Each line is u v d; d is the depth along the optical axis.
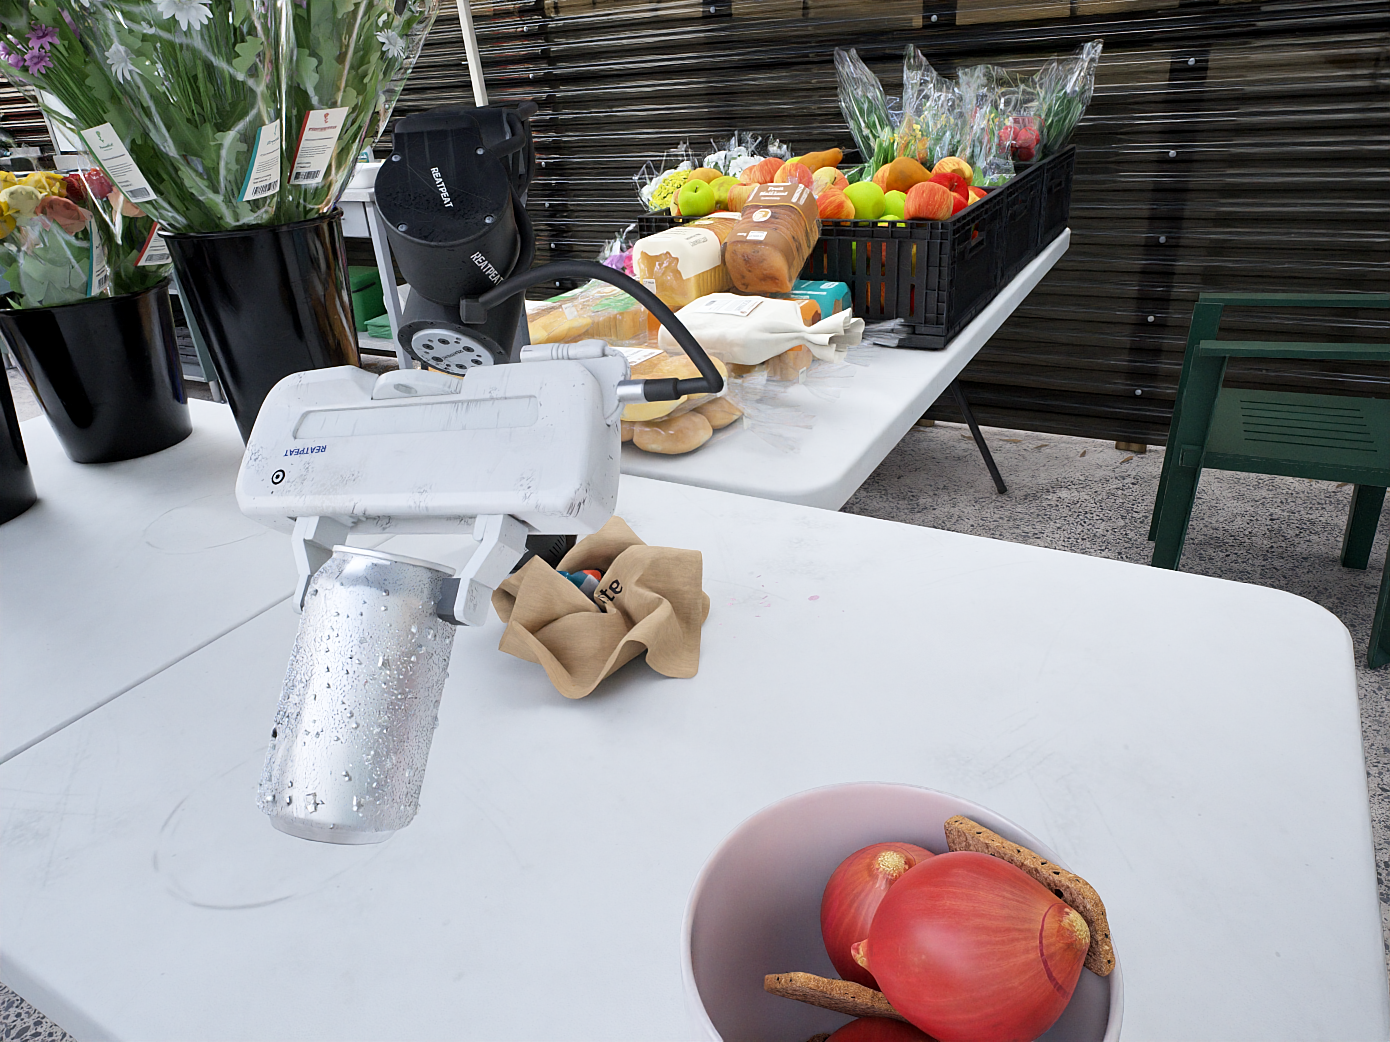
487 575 0.407
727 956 0.439
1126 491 2.689
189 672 0.825
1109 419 2.981
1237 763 0.641
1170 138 2.544
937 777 0.647
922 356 1.525
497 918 0.563
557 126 3.498
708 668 0.781
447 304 0.445
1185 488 1.950
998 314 1.795
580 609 0.796
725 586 0.900
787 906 0.465
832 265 1.573
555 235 3.656
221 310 1.145
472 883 0.589
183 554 1.039
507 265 0.435
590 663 0.784
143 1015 0.519
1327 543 2.351
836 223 1.540
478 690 0.773
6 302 1.303
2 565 1.044
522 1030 0.496
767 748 0.686
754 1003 0.457
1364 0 2.279
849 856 0.435
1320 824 0.588
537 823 0.632
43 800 0.685
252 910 0.581
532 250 0.443
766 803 0.635
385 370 4.318
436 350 0.467
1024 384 3.084
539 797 0.655
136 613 0.927
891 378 1.433
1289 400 2.103
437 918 0.566
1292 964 0.502
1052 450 2.989
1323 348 1.717
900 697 0.729
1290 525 2.446
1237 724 0.676
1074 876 0.353
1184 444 1.918
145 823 0.657
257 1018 0.513
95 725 0.764
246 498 0.458
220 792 0.681
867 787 0.446
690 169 2.585
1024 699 0.717
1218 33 2.443
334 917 0.572
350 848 0.622
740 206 1.664
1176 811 0.605
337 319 1.215
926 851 0.429
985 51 2.720
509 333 0.467
